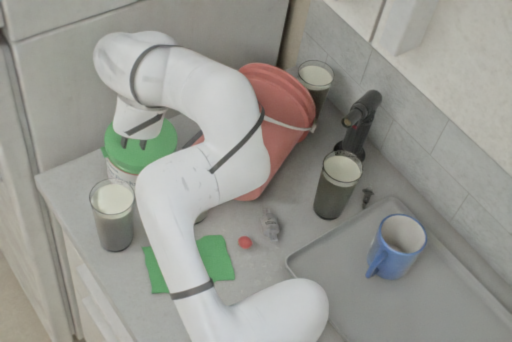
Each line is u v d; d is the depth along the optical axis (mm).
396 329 1116
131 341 1161
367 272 1114
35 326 1971
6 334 1946
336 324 1106
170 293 794
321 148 1335
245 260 1161
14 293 2024
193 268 769
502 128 630
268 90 1178
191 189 784
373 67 1255
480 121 649
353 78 1319
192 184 785
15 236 1521
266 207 1233
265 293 822
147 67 849
